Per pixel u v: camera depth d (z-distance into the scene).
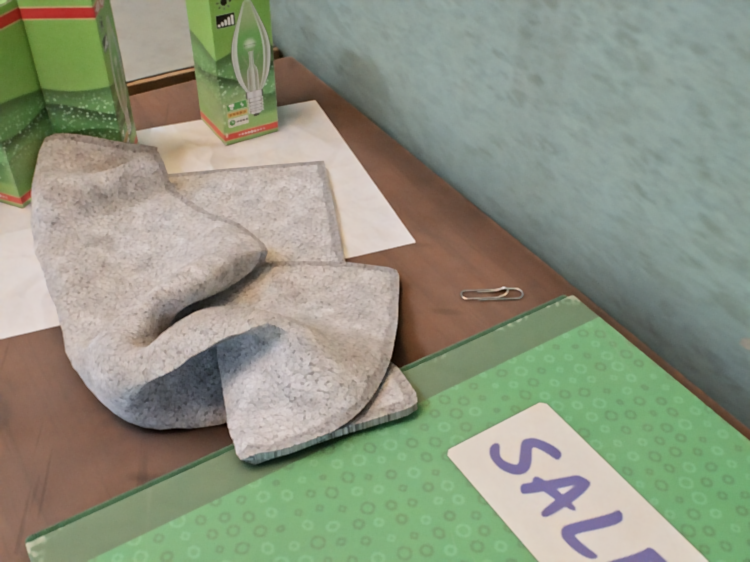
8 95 0.430
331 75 0.582
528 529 0.289
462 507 0.295
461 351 0.354
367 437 0.318
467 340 0.363
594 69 0.365
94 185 0.439
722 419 0.328
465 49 0.440
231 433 0.317
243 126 0.516
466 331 0.397
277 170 0.491
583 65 0.370
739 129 0.312
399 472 0.306
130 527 0.286
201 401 0.350
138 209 0.451
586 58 0.367
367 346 0.343
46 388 0.364
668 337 0.384
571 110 0.387
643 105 0.348
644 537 0.287
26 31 0.427
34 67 0.441
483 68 0.432
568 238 0.421
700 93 0.322
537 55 0.393
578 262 0.421
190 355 0.317
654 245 0.371
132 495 0.296
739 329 0.346
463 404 0.331
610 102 0.364
